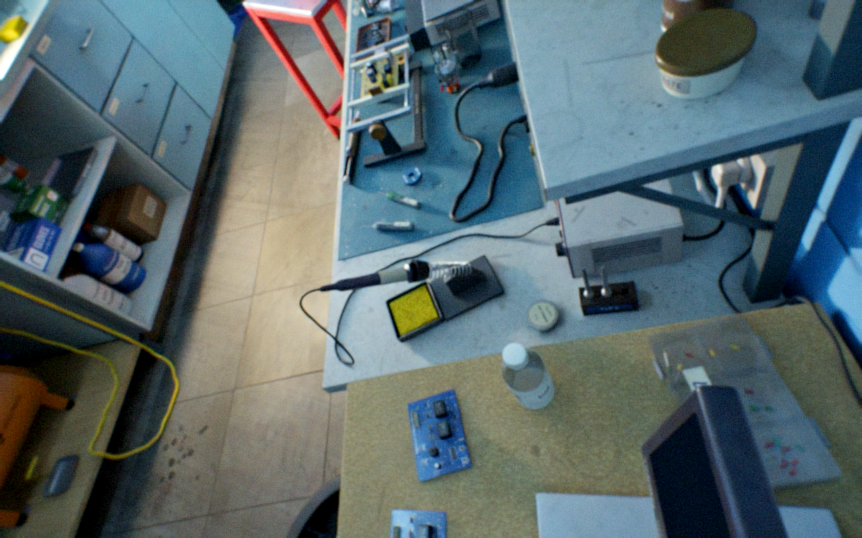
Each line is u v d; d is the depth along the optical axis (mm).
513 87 1102
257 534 1620
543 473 612
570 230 751
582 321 776
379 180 1098
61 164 2229
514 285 849
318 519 1471
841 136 471
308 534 1454
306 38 3143
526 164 976
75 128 2197
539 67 578
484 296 841
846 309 593
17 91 1886
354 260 1004
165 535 1730
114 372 2001
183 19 2821
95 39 2236
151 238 2393
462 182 1010
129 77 2349
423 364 830
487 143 1042
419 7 1282
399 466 675
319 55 2998
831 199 563
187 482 1804
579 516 567
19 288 1714
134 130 2291
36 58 1966
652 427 600
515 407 662
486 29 1239
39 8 2042
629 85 517
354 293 960
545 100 548
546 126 528
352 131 1071
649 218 718
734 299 723
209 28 3025
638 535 543
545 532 570
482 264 876
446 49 1233
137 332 2134
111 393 1960
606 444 606
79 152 2204
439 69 1102
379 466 685
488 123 1072
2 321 2006
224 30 3168
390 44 1174
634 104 502
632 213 731
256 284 2196
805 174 507
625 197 749
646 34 545
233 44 3359
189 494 1777
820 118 439
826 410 560
